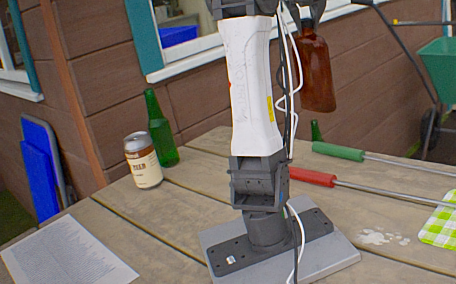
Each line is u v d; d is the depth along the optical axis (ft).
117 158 3.397
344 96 6.268
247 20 1.813
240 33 1.833
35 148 4.120
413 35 8.043
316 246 2.043
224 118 4.398
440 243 2.007
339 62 6.071
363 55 6.597
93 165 3.436
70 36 2.935
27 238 2.397
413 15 7.963
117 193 2.909
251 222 1.949
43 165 3.891
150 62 3.536
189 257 2.152
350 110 6.443
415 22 5.731
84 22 3.020
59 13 2.830
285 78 2.036
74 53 2.981
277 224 1.989
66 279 1.994
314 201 2.533
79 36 3.000
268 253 1.985
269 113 1.976
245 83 1.868
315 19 2.910
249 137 1.910
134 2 3.328
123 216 2.620
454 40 7.895
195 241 2.271
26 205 7.506
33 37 3.329
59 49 2.985
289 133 2.075
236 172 1.947
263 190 1.945
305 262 1.939
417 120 8.584
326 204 2.485
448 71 6.988
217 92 4.283
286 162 2.029
